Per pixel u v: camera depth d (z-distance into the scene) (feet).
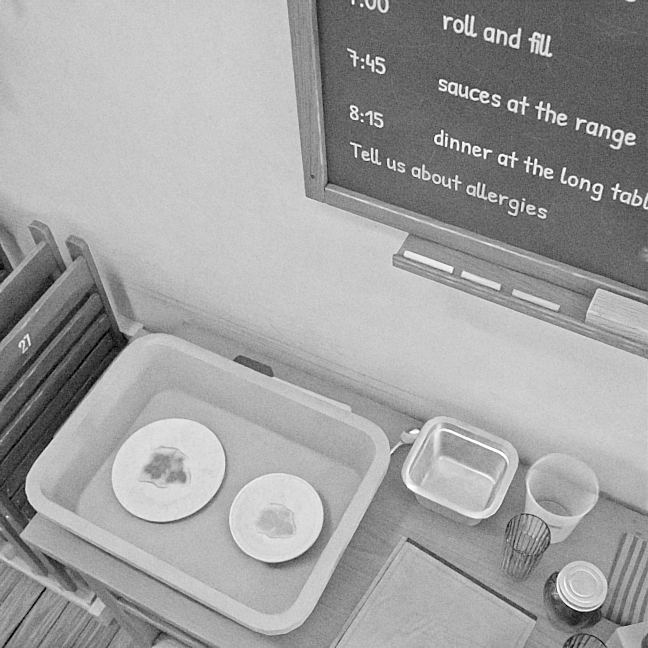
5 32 4.474
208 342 5.767
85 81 4.458
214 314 5.723
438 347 4.728
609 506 4.941
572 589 4.197
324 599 4.703
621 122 3.041
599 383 4.276
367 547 4.866
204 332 5.818
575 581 4.219
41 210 5.804
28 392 5.554
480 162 3.508
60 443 4.872
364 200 3.996
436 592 4.685
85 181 5.229
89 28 4.120
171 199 4.911
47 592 7.672
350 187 4.022
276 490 5.006
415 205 3.897
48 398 5.795
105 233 5.608
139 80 4.234
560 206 3.478
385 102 3.513
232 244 4.958
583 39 2.870
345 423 4.864
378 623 4.601
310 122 3.763
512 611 4.604
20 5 4.244
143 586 4.795
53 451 4.844
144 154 4.700
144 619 5.918
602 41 2.842
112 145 4.787
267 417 5.229
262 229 4.693
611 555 4.770
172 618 4.682
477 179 3.588
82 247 5.471
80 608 7.572
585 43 2.878
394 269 4.387
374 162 3.814
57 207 5.660
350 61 3.438
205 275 5.385
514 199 3.572
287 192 4.336
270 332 5.534
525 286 3.797
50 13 4.177
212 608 4.345
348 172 3.949
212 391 5.343
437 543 4.860
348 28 3.317
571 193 3.398
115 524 5.009
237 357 5.647
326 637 4.581
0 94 4.952
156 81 4.176
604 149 3.163
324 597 4.709
